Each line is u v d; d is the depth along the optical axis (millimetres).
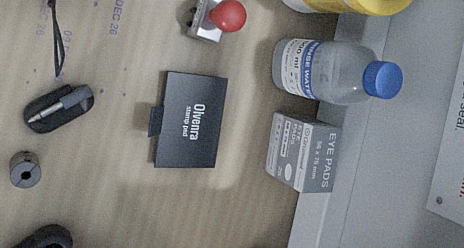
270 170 583
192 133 518
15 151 444
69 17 453
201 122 522
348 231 592
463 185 462
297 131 541
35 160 431
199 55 528
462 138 472
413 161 524
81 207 483
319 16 608
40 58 444
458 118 480
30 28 437
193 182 546
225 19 450
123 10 478
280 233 623
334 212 586
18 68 436
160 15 499
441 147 491
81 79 466
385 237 539
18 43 433
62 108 448
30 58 440
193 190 547
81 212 484
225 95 533
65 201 474
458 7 509
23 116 434
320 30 612
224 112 555
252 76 568
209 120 527
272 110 590
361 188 586
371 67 452
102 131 484
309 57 506
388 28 595
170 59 511
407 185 526
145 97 502
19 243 457
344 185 588
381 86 445
